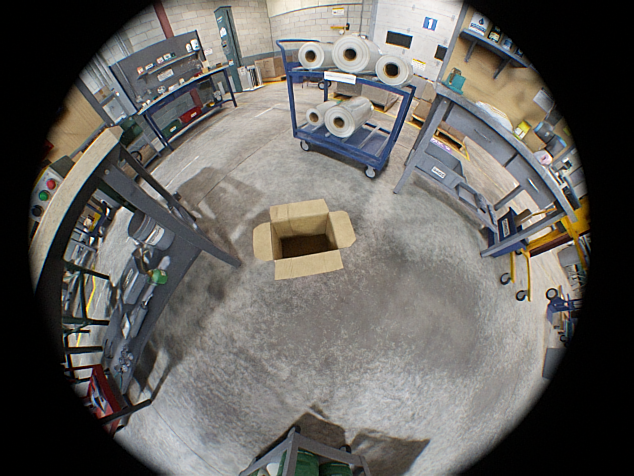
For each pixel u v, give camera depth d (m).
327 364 0.648
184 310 0.762
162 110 1.987
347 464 0.208
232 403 0.515
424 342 0.642
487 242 0.873
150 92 0.945
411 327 0.695
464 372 0.474
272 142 1.424
